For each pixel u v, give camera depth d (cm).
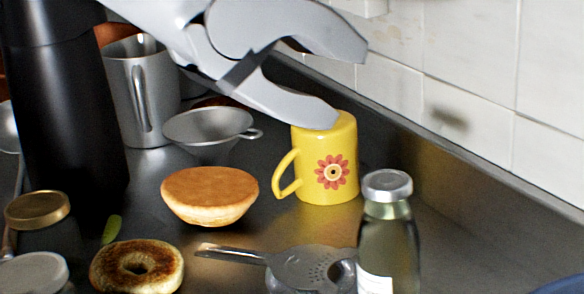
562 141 69.3
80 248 87.6
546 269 73.0
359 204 91.4
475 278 75.6
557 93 68.2
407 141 89.8
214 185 89.0
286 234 86.5
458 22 78.3
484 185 78.4
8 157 114.0
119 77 106.8
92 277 77.6
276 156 106.0
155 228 90.4
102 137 91.8
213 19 43.9
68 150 89.8
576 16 63.8
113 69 106.6
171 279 76.5
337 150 88.8
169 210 94.2
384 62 93.7
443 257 79.4
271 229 87.8
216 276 79.9
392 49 91.2
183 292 77.8
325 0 96.0
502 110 75.8
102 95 91.1
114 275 77.1
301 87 113.0
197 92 130.4
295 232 86.7
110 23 177.2
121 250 80.6
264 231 87.5
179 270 77.7
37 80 86.0
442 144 84.4
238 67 44.9
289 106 47.3
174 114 112.2
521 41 70.6
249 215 91.3
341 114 92.3
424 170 88.1
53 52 85.1
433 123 87.6
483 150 80.4
